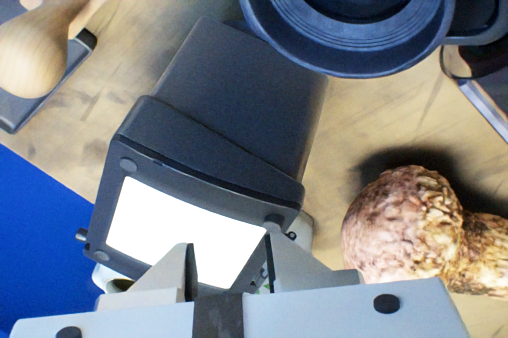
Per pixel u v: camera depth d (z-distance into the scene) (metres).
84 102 0.433
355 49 0.217
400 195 0.358
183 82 0.302
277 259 0.228
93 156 0.472
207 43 0.316
